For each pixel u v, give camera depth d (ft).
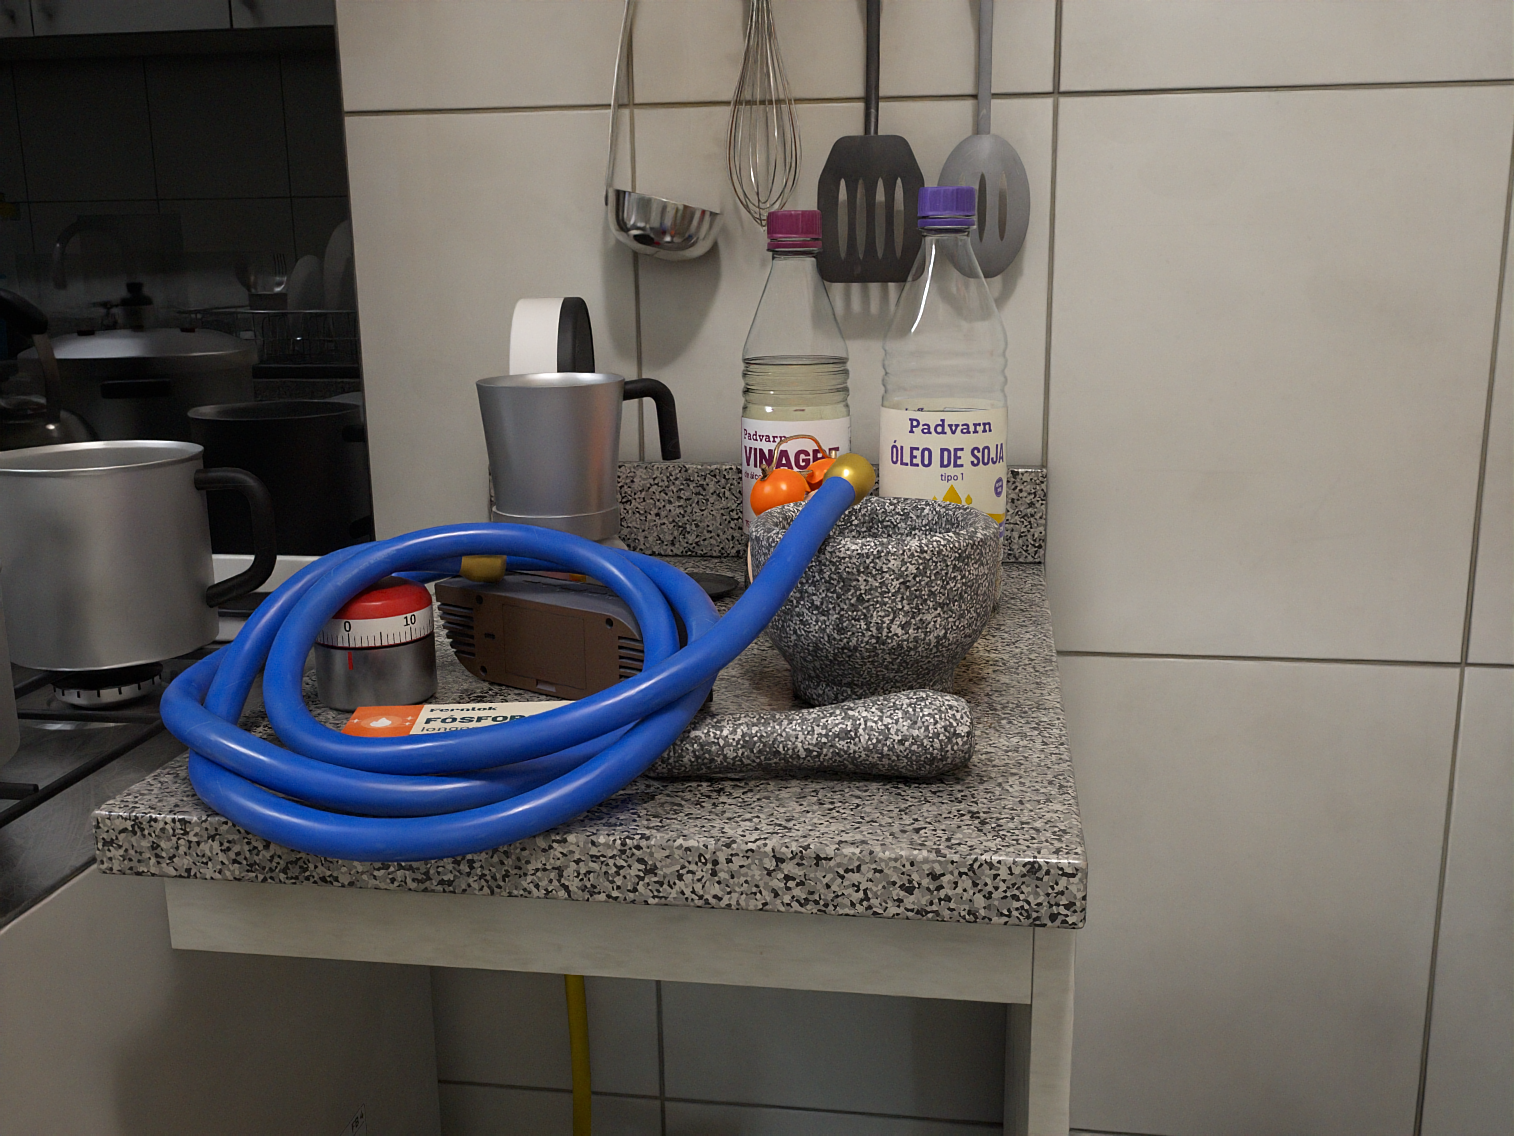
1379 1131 3.809
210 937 2.283
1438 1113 3.773
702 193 3.534
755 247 3.544
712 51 3.456
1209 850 3.709
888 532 2.676
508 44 3.525
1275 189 3.336
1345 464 3.448
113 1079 2.437
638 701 2.034
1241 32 3.274
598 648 2.472
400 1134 3.661
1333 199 3.322
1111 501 3.550
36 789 2.346
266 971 2.952
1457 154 3.263
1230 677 3.602
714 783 2.147
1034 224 3.435
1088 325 3.466
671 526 3.658
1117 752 3.689
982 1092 3.957
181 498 3.022
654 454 3.698
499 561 2.601
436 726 2.211
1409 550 3.469
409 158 3.625
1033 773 2.169
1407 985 3.710
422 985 3.784
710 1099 4.089
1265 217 3.353
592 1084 4.138
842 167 3.351
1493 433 3.383
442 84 3.570
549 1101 4.171
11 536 2.915
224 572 3.512
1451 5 3.199
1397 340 3.369
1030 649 2.815
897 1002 3.936
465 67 3.553
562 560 2.518
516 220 3.619
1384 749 3.584
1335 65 3.260
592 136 3.545
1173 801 3.695
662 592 2.474
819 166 3.479
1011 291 3.477
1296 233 3.350
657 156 3.531
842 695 2.445
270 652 2.303
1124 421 3.503
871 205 3.364
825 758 2.125
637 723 2.063
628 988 4.052
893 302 3.524
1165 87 3.324
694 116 3.497
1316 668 3.565
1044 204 3.422
